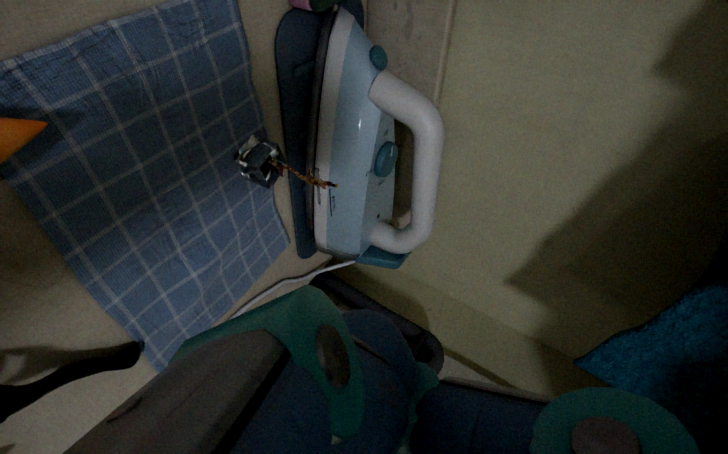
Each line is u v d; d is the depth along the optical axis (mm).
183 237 313
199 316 368
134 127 244
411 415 53
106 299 273
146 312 309
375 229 468
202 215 322
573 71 353
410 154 490
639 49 317
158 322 322
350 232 439
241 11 281
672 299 419
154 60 238
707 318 272
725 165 328
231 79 292
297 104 370
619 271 436
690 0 285
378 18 412
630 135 355
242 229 372
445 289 627
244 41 286
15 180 199
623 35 318
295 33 331
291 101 361
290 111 365
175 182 286
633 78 330
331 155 395
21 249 216
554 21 340
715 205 348
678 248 387
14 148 169
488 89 406
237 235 367
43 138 204
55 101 202
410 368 58
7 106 185
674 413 328
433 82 417
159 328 326
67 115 209
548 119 389
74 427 293
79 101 212
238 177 342
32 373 249
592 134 373
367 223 445
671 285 411
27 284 225
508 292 551
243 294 417
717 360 280
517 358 549
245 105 316
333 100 369
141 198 267
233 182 339
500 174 454
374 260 466
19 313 228
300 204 443
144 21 223
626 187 382
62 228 229
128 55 224
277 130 365
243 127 324
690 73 307
